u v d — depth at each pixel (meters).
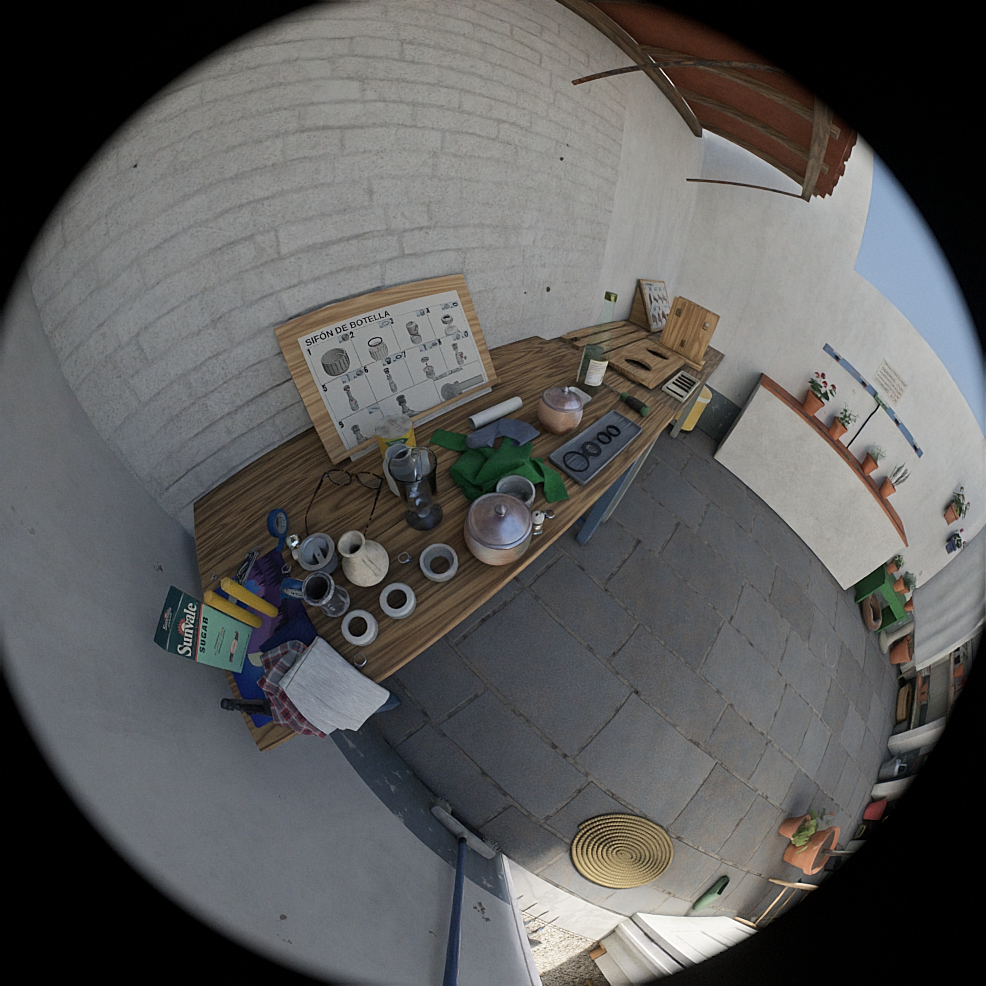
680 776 0.699
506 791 0.752
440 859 0.350
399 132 0.285
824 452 1.113
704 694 0.943
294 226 0.340
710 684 0.972
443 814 0.574
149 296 0.206
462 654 1.130
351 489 0.572
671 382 1.020
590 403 0.794
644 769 0.761
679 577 1.353
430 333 0.660
